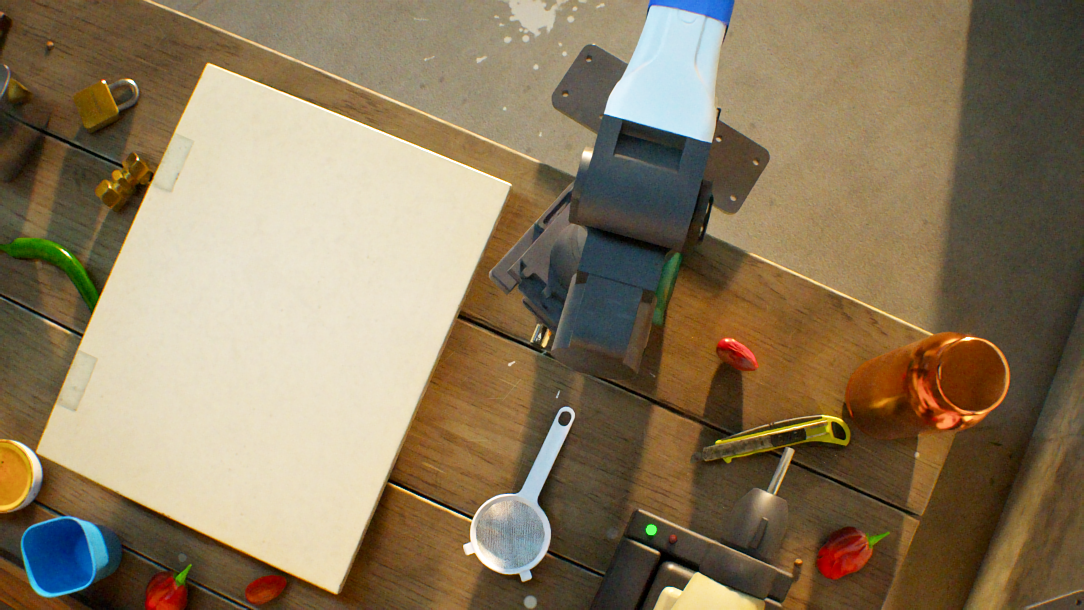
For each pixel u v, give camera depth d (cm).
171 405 107.6
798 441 111.9
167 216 109.4
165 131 116.7
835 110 206.7
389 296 108.6
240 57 117.4
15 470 108.9
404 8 208.8
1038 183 205.3
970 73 207.3
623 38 208.1
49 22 118.0
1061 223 204.5
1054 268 203.7
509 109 206.9
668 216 74.4
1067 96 206.9
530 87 207.2
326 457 107.1
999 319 202.8
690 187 74.1
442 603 112.0
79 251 115.6
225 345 108.2
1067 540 167.6
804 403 113.7
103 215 116.0
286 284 108.7
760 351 114.2
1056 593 163.8
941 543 199.0
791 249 204.2
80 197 116.2
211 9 209.1
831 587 112.0
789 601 111.9
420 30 208.4
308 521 106.5
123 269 108.9
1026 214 204.7
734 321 114.5
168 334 108.3
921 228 204.5
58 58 117.6
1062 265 203.8
